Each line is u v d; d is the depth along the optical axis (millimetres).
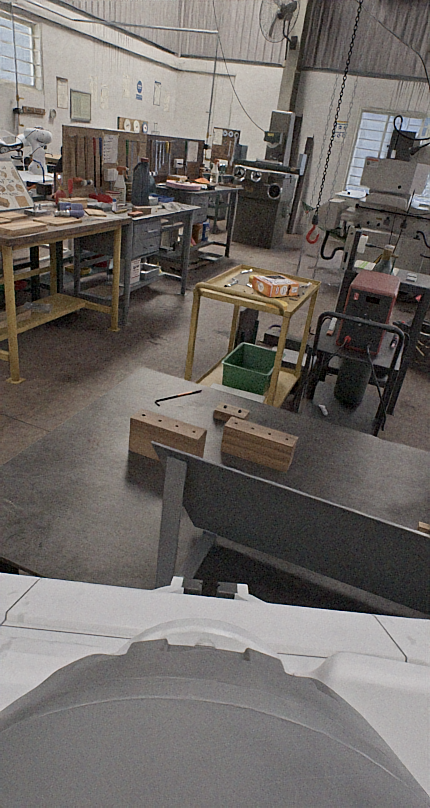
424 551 503
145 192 3963
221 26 8328
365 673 129
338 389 2924
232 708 65
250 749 57
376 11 7484
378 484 1013
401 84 7607
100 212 3349
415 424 3075
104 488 894
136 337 3727
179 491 568
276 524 627
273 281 2498
